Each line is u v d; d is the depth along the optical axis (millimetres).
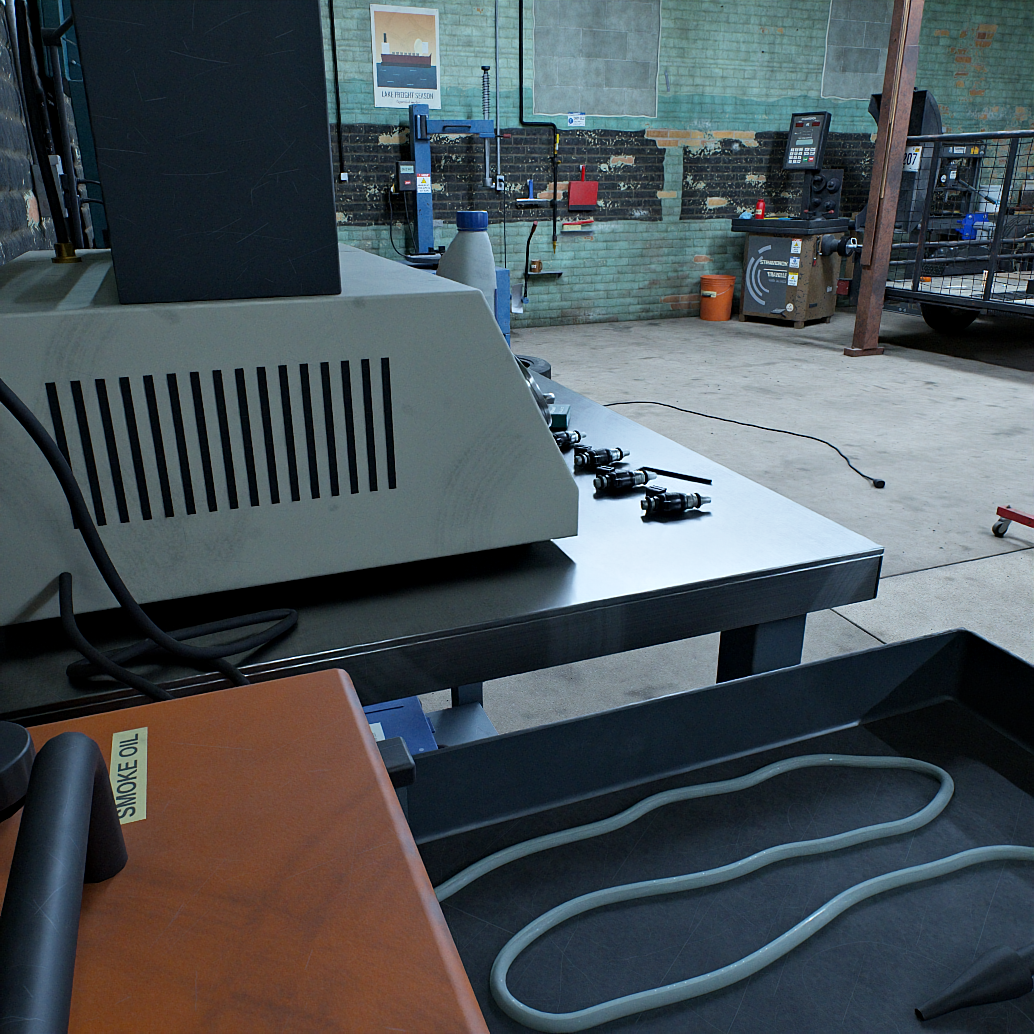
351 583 617
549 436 626
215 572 569
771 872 489
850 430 4312
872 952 438
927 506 3308
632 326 7395
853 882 482
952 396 4977
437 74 6417
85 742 213
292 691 323
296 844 248
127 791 269
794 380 5388
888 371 5629
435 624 560
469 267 1085
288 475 565
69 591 524
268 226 521
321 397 556
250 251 522
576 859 499
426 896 231
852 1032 397
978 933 449
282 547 580
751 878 485
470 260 1083
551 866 494
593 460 858
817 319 7726
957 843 510
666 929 452
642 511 749
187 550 558
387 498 596
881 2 7542
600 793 554
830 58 7543
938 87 8038
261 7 482
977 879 484
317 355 547
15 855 177
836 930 451
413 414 583
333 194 528
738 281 7946
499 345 589
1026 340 6689
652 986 420
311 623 562
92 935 218
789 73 7449
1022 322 7525
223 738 296
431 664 559
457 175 6719
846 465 3785
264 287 531
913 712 635
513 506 634
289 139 509
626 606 601
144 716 308
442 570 637
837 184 7170
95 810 226
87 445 515
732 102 7346
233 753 288
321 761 284
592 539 691
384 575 629
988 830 520
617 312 7604
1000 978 407
